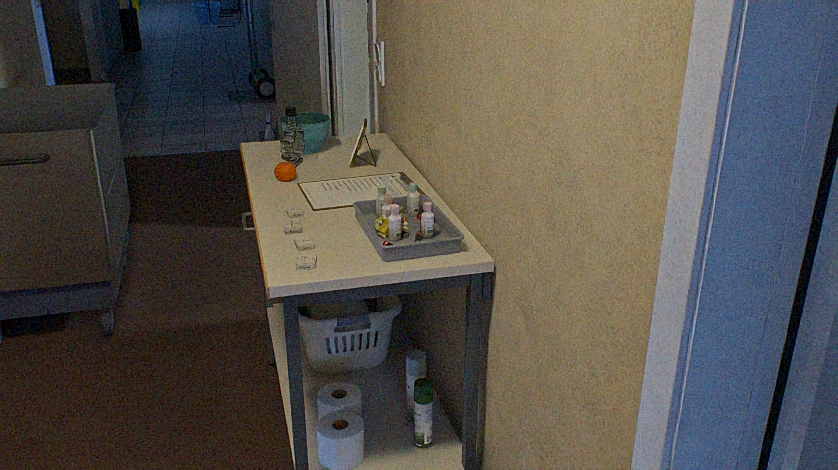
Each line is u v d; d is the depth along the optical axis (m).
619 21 1.105
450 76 1.919
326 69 3.713
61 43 7.649
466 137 1.844
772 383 1.080
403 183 2.175
